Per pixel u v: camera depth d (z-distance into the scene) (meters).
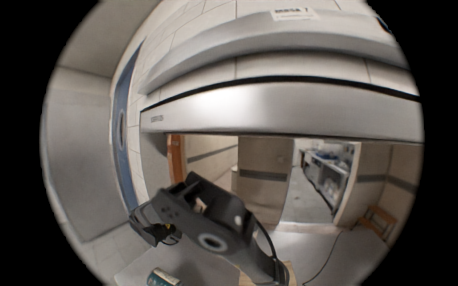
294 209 1.539
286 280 0.090
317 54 0.081
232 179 2.399
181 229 0.094
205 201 0.162
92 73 0.646
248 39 0.087
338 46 0.057
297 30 0.061
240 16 0.112
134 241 0.646
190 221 0.088
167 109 0.172
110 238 0.498
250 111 0.113
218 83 0.142
